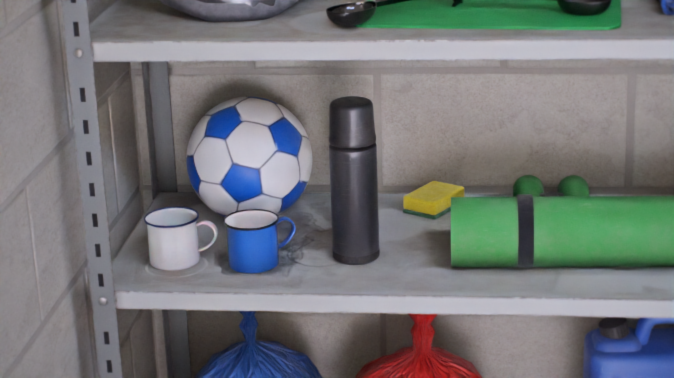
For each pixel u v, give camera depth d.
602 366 2.380
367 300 2.187
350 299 2.190
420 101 2.562
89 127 2.138
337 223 2.281
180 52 2.085
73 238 2.271
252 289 2.219
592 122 2.539
